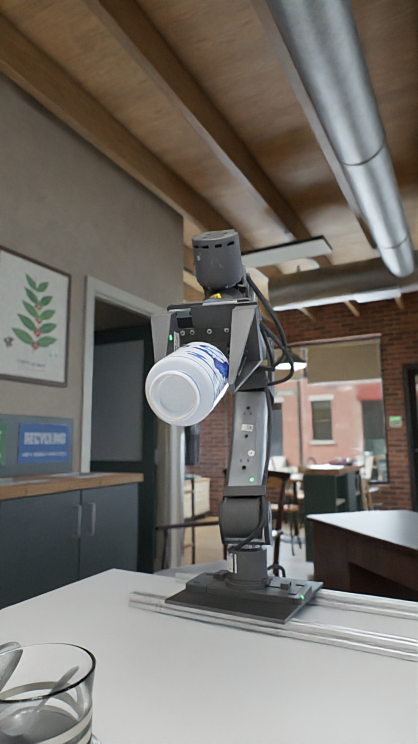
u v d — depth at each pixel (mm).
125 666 553
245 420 834
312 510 4268
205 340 562
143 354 3731
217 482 7575
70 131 2874
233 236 583
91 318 2891
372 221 3200
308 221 4438
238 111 2951
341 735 419
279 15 1666
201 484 7158
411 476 6265
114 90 2765
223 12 2270
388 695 485
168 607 723
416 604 696
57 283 2654
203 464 7735
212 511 7551
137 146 3201
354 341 6884
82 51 2488
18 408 2377
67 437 2618
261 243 4921
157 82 2389
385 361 6608
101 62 2561
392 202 2988
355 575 2068
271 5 1654
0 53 2240
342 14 1692
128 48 2181
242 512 720
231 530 722
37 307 2512
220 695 488
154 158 3381
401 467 6337
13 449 2303
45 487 1858
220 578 773
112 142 2958
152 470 3556
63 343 2659
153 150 3337
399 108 2937
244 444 802
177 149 3328
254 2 1959
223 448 7603
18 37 2346
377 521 2220
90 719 397
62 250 2736
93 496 2123
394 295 4506
